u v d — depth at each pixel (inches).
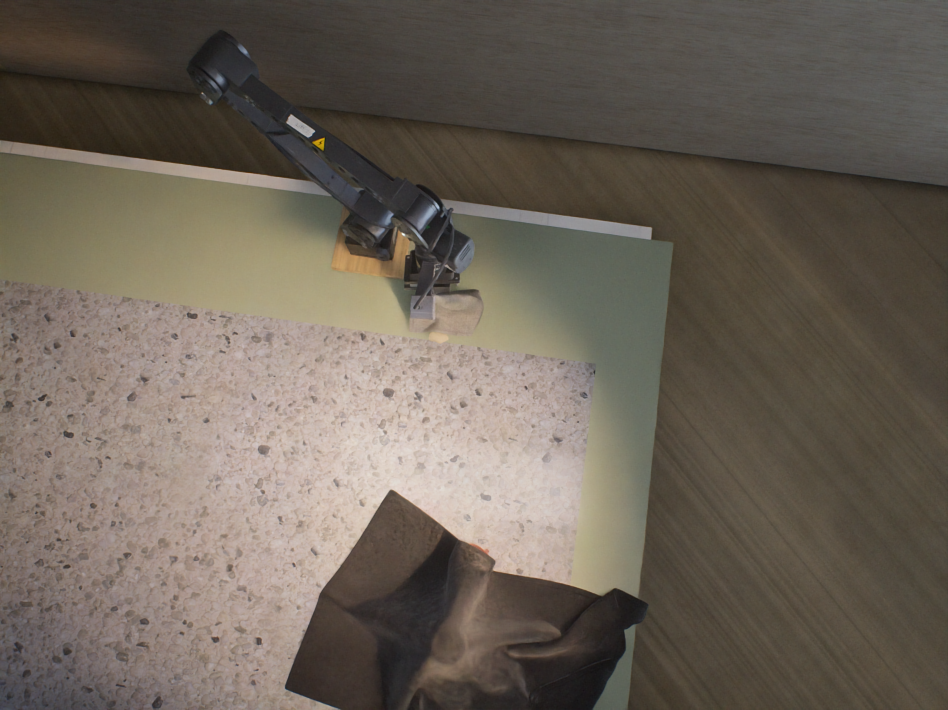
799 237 91.12
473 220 60.69
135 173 61.68
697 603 82.38
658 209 91.94
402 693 51.07
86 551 55.36
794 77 74.32
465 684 51.71
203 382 57.96
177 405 57.59
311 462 56.65
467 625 49.37
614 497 56.09
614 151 93.56
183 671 53.60
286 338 58.65
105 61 89.81
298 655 53.65
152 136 94.26
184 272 59.88
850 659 81.09
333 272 59.83
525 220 60.80
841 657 81.14
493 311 59.11
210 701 53.18
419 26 74.53
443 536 55.33
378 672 53.31
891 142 83.74
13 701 53.22
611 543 55.40
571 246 60.20
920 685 80.51
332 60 82.90
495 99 86.44
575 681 53.13
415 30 75.28
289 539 55.48
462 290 59.31
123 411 57.51
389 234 57.06
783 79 74.91
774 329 88.75
